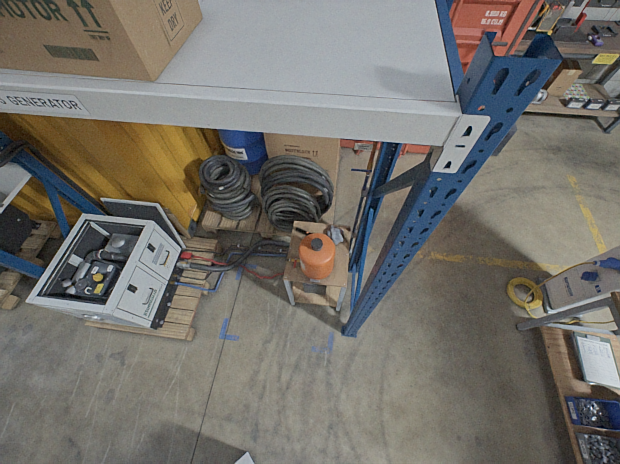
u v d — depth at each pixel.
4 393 1.978
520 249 2.474
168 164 2.145
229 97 0.421
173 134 2.180
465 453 1.767
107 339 2.150
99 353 2.100
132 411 1.910
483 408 1.885
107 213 2.248
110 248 1.929
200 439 1.826
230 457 1.776
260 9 0.564
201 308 2.258
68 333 2.177
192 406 1.919
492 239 2.529
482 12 1.930
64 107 0.476
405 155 3.070
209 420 1.877
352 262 2.221
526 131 3.228
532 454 1.759
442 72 0.444
